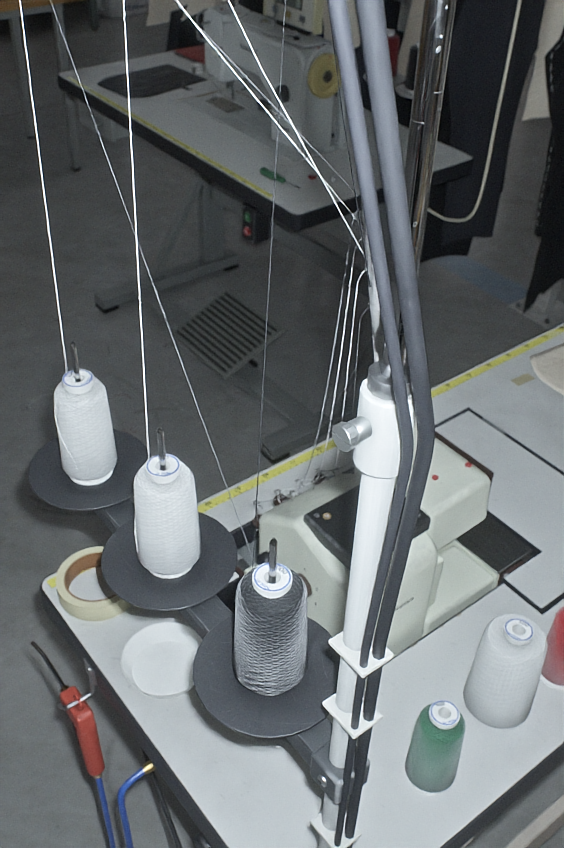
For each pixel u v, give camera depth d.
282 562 1.038
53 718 1.834
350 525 0.964
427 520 0.976
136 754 1.776
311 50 2.069
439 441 1.091
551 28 2.060
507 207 3.793
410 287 0.359
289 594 0.644
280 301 3.142
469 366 2.862
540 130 4.512
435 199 2.649
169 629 1.042
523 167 4.134
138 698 0.986
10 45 5.394
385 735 0.958
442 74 0.344
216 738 0.950
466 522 1.063
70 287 3.180
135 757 1.771
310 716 0.680
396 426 0.443
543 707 0.990
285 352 2.896
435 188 2.623
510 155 4.243
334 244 3.487
